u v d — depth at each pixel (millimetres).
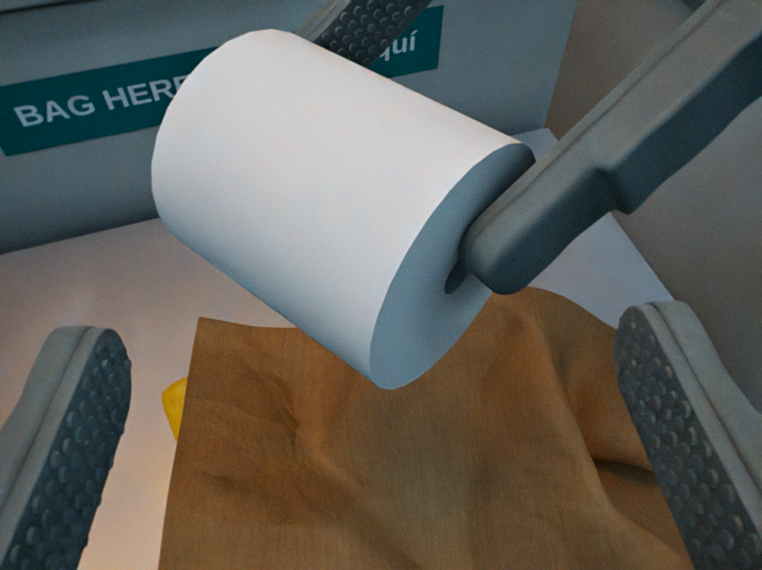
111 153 443
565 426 330
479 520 350
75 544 116
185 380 384
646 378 129
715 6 138
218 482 321
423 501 363
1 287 449
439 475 366
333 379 397
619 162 139
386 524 354
